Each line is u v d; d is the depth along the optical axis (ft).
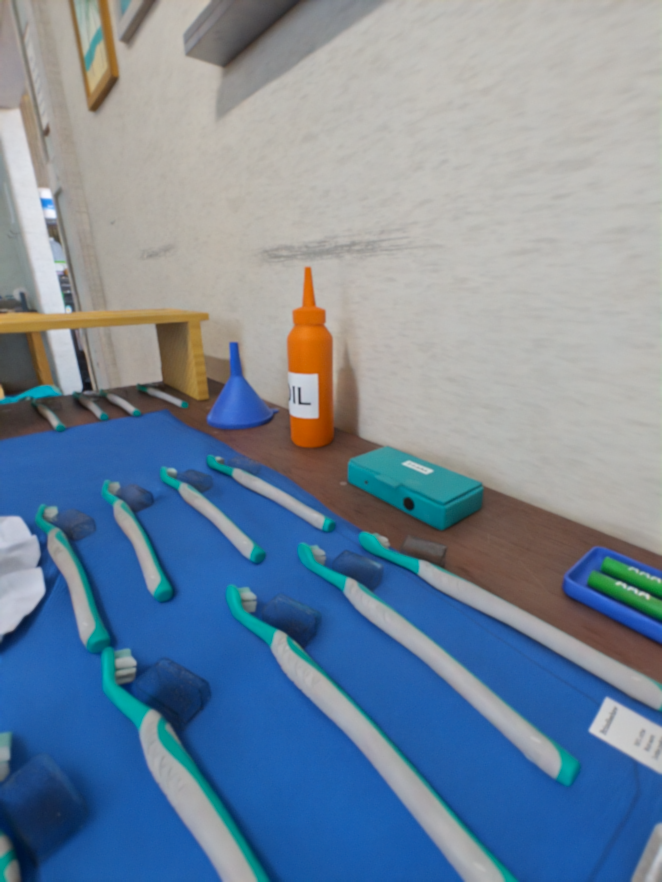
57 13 3.914
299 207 1.834
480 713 0.613
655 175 0.895
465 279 1.295
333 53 1.494
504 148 1.119
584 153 0.984
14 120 9.003
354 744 0.578
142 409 2.150
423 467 1.247
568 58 0.966
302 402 1.562
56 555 0.932
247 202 2.146
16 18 5.154
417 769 0.546
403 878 0.448
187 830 0.488
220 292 2.617
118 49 2.990
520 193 1.114
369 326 1.667
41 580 0.867
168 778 0.507
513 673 0.681
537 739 0.545
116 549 1.008
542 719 0.609
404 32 1.265
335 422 1.991
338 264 1.724
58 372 10.765
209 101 2.207
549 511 1.166
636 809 0.503
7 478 1.389
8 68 7.294
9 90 8.117
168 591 0.835
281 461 1.507
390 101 1.357
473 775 0.542
